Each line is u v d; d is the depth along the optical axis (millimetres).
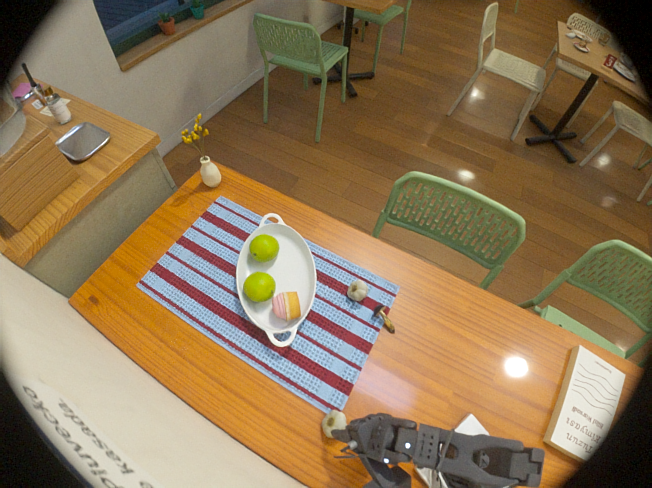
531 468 313
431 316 685
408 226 1058
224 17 1879
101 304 667
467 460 338
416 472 516
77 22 1133
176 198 845
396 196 997
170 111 1869
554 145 2207
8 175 524
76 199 647
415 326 671
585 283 944
